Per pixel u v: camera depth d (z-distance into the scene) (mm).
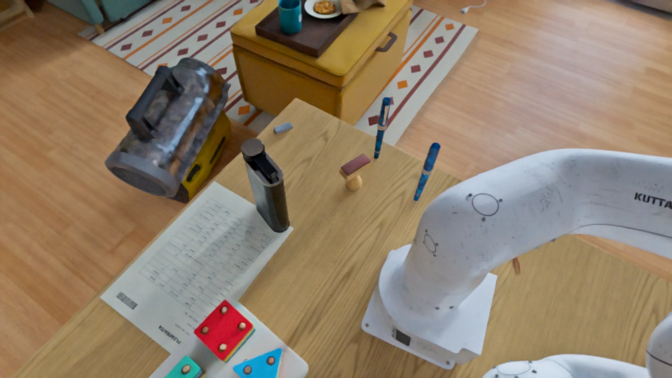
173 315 534
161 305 541
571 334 530
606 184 309
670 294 564
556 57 2014
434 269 354
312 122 739
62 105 1760
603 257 594
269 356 473
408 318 464
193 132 1334
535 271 580
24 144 1631
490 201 313
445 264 332
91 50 1977
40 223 1428
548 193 321
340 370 500
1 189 1507
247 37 1384
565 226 331
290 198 643
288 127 722
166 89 1312
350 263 581
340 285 562
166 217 1451
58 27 2075
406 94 1836
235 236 602
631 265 588
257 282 562
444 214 318
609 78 1930
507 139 1697
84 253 1366
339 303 547
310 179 665
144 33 2055
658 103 1837
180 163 1296
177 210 1469
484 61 1988
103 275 1323
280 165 680
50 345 511
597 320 542
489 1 2292
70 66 1907
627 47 2069
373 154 698
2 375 1151
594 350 520
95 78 1863
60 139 1650
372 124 1725
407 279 428
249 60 1466
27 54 1949
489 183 327
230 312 500
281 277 567
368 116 1752
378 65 1556
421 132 1711
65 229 1416
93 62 1926
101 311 536
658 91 1883
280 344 506
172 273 567
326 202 640
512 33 2123
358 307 545
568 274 578
